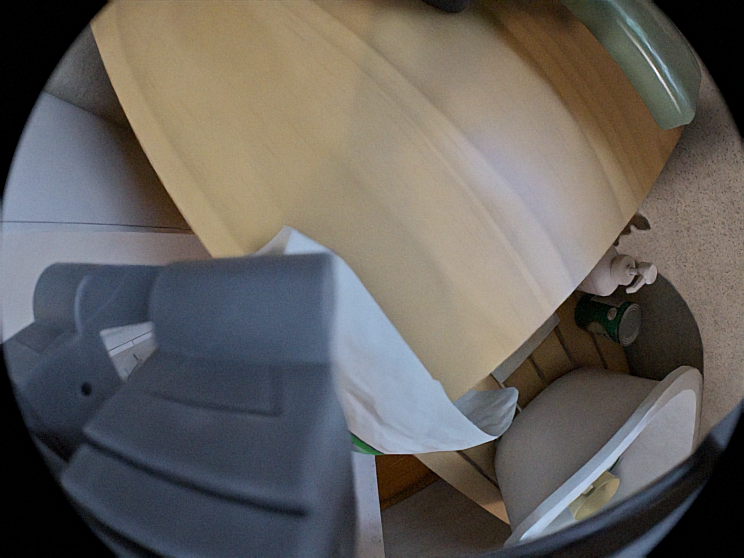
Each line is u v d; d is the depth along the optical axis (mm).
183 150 110
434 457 432
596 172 128
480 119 120
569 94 122
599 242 133
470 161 122
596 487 364
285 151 115
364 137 117
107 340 566
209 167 112
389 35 111
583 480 197
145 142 106
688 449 249
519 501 278
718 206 142
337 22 108
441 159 121
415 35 112
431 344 130
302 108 113
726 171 114
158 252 534
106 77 339
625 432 201
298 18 106
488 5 111
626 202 132
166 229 513
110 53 91
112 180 389
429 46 113
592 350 437
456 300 129
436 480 1126
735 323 161
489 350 134
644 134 129
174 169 110
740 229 122
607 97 124
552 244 130
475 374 134
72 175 271
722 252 158
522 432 372
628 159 129
